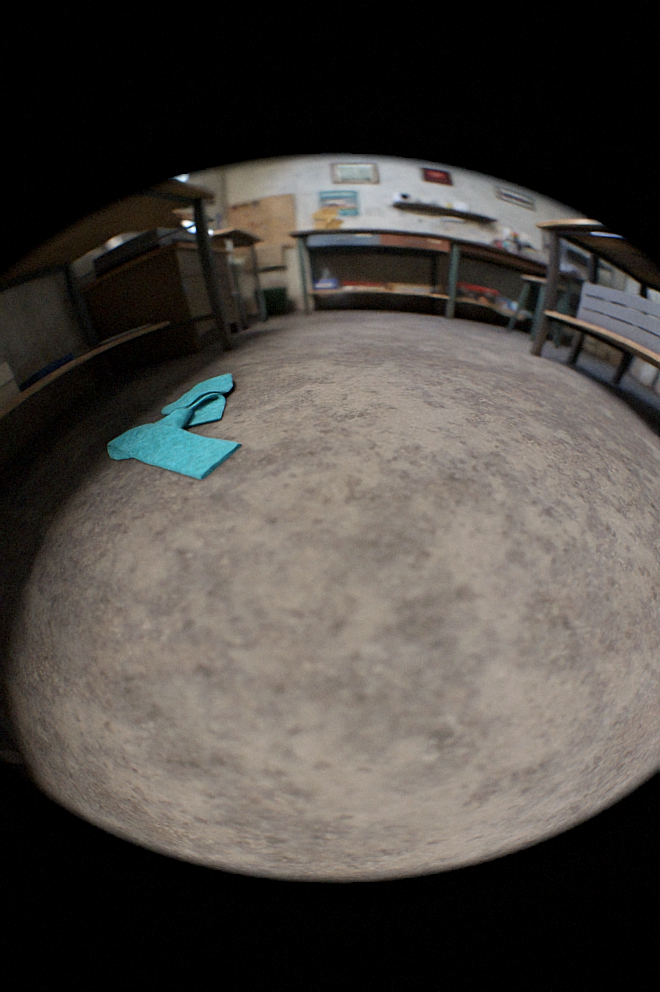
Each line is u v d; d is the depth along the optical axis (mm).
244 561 188
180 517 217
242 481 241
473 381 395
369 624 155
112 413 420
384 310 1512
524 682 116
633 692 77
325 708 120
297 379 401
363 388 363
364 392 353
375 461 250
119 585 174
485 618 151
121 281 332
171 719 108
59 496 256
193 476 247
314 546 194
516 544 184
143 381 553
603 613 135
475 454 255
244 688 129
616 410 394
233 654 144
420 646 143
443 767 83
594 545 175
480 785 65
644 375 1023
